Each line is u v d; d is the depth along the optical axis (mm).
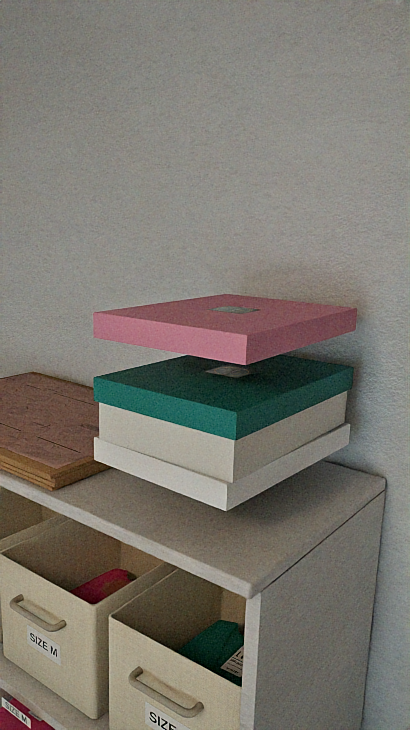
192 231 1034
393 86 799
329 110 856
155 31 1012
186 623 1008
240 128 946
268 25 890
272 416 689
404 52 784
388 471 892
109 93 1094
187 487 688
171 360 852
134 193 1097
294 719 758
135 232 1111
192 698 773
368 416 897
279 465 729
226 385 732
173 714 799
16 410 1055
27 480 839
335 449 839
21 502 1333
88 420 1013
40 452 873
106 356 1211
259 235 957
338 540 776
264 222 948
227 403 660
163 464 707
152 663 807
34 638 969
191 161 1011
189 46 977
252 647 652
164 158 1044
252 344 620
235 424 633
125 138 1089
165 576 990
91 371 1245
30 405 1084
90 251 1189
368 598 907
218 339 629
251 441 671
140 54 1038
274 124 910
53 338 1300
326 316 754
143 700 830
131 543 711
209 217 1008
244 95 932
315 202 891
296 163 899
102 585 1130
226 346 624
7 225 1331
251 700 665
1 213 1336
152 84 1033
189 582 996
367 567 881
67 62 1143
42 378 1261
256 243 962
